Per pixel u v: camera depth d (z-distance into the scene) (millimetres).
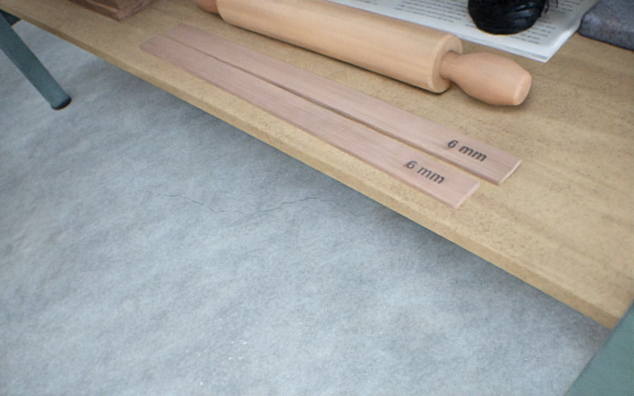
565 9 414
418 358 521
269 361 550
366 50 379
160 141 794
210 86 448
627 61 369
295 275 604
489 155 334
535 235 301
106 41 539
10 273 701
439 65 356
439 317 541
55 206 760
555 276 285
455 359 513
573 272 284
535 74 378
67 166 810
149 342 592
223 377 550
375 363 526
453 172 331
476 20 405
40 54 1062
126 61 504
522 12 383
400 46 359
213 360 563
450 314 540
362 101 387
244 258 632
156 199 722
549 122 348
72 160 816
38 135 880
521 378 491
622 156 322
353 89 397
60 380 587
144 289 636
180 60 471
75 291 658
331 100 394
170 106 842
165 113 834
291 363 544
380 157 350
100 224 717
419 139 353
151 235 685
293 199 670
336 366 532
